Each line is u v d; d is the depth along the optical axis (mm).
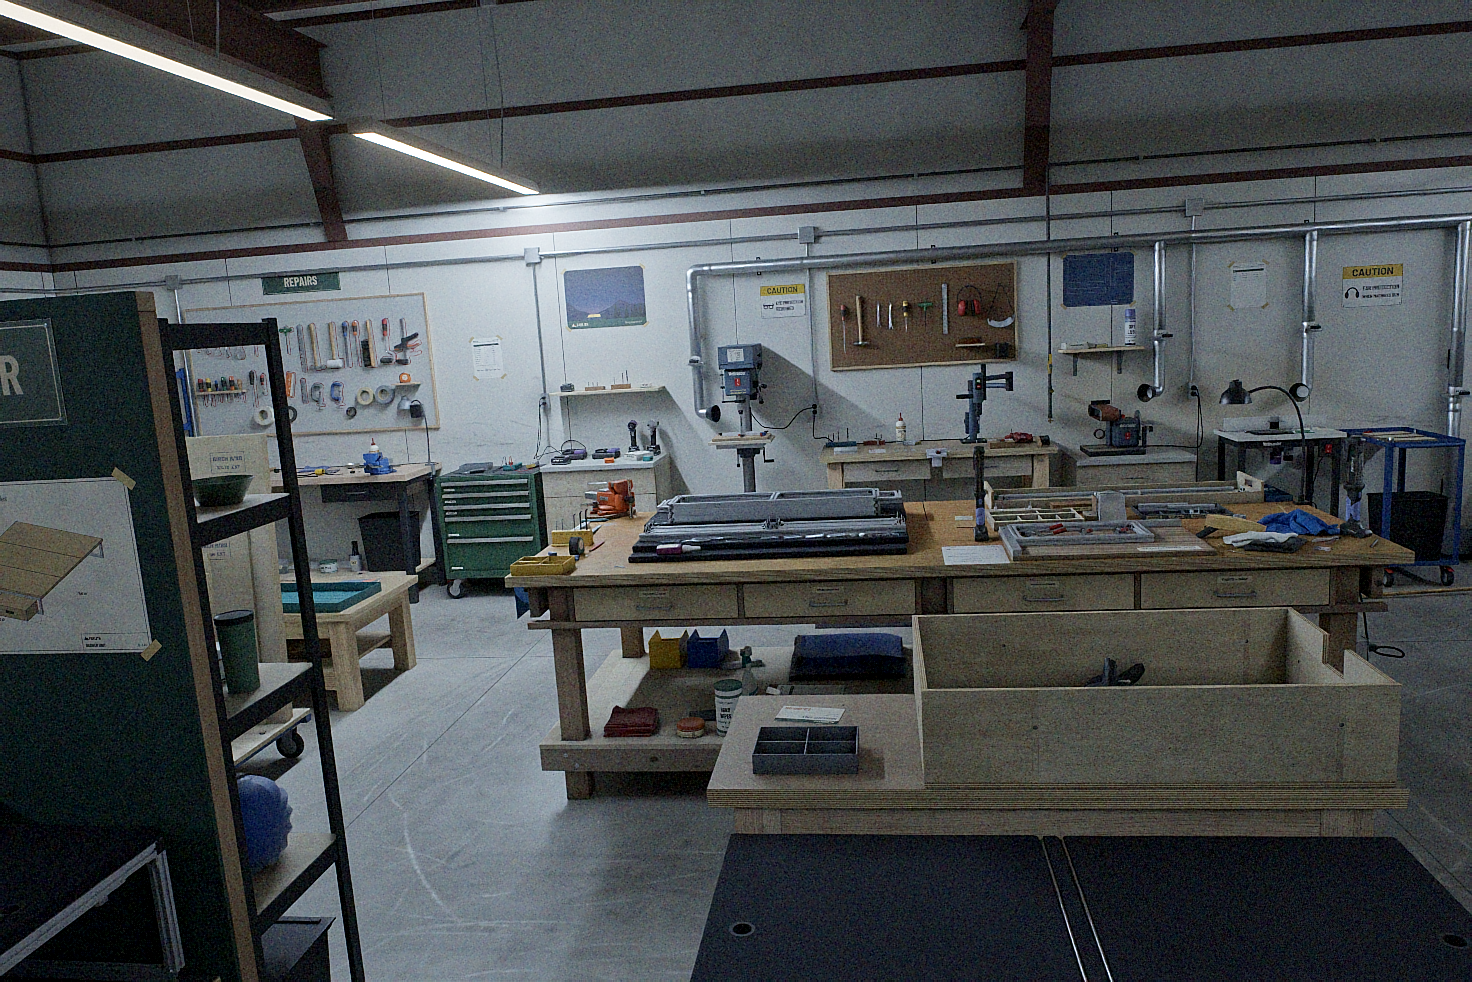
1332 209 6430
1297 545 3418
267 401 7572
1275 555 3389
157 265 7531
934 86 6622
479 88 7006
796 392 7073
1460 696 4414
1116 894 1599
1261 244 6520
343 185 7248
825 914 1595
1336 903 1536
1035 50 6238
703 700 4263
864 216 6813
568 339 7220
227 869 2129
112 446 1974
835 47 6660
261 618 4351
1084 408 6838
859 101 6698
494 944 3048
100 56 7320
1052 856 1722
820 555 3766
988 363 6870
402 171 7175
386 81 7082
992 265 6735
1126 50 6430
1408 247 6409
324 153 7001
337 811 2583
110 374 1948
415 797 4072
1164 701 1800
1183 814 1846
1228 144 6451
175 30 5621
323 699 2539
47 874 1863
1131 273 6652
